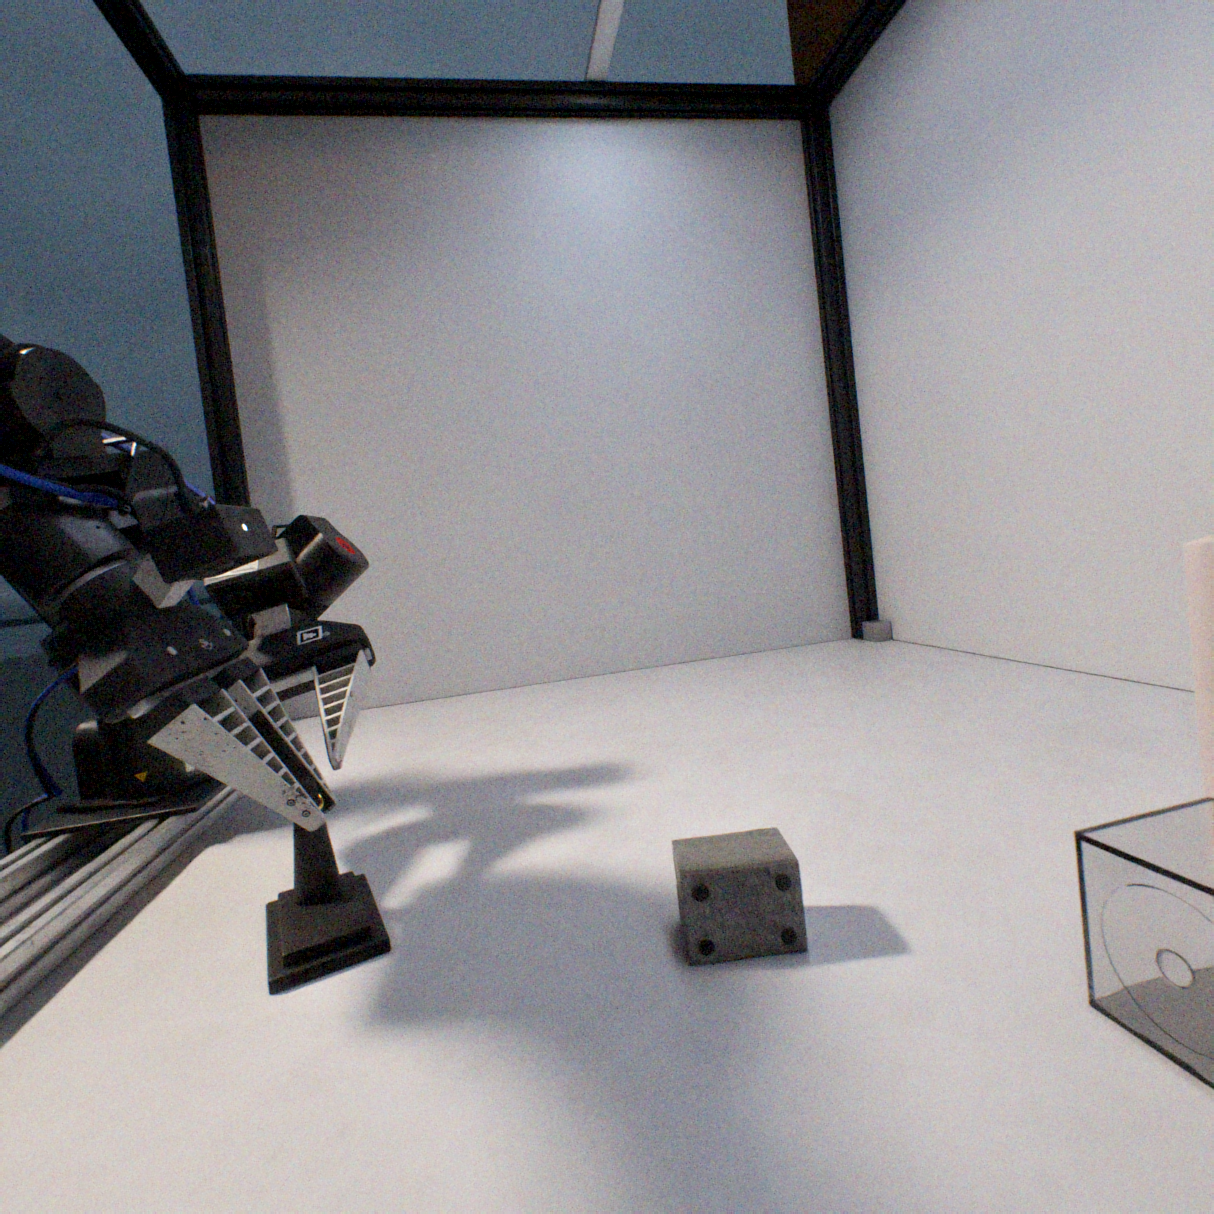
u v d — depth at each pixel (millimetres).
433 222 1170
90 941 446
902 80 1054
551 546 1217
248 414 1120
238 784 401
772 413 1292
